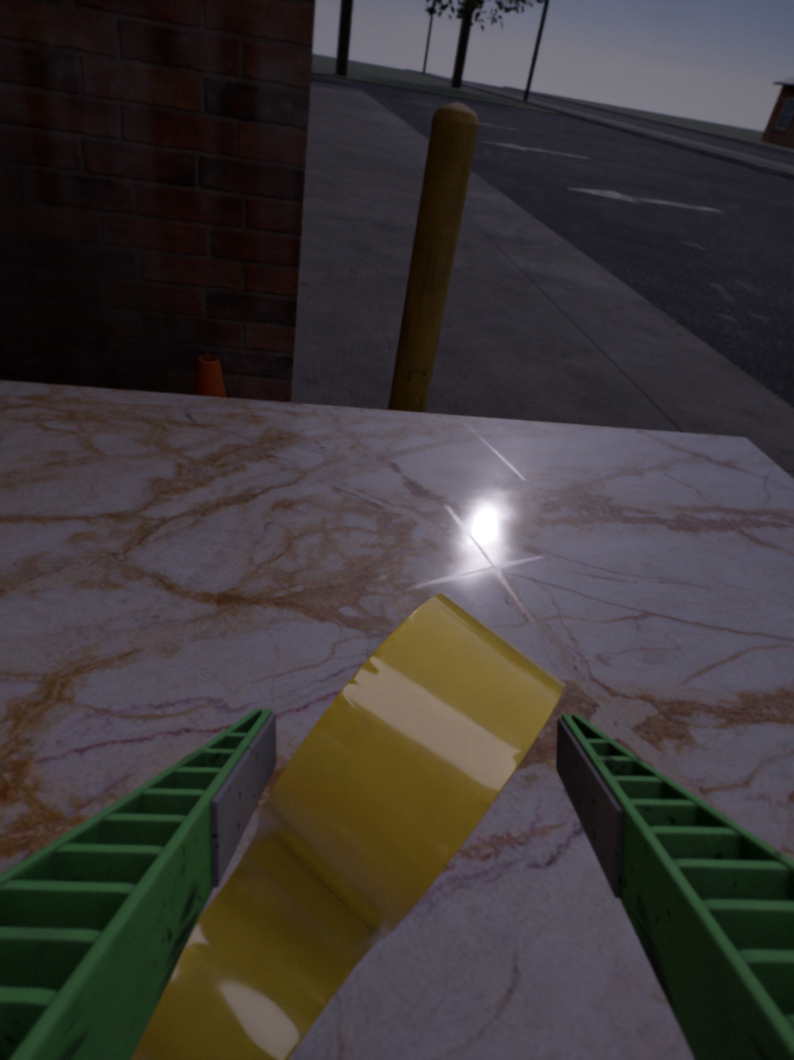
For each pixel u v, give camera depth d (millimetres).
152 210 1604
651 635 562
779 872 90
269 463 698
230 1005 158
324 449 739
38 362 1784
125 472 646
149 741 411
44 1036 61
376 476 708
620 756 130
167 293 1720
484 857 382
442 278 1779
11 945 75
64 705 424
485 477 740
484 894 365
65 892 85
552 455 808
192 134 1523
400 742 133
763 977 72
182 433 722
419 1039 306
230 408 786
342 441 760
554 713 477
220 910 167
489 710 137
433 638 146
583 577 615
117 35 1405
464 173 1641
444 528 647
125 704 431
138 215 1607
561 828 404
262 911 165
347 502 659
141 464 661
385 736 134
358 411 829
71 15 1377
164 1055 155
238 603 521
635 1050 315
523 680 147
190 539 577
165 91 1470
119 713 425
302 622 515
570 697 491
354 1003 314
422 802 130
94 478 630
